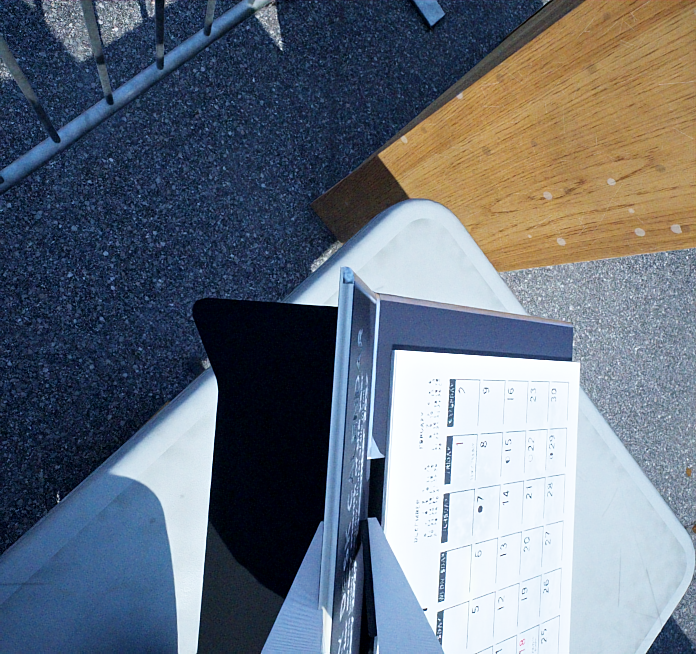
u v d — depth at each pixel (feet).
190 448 1.346
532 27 2.618
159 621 1.321
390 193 2.917
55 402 3.366
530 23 3.307
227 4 3.744
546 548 0.666
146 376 3.564
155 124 3.574
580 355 4.960
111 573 1.280
